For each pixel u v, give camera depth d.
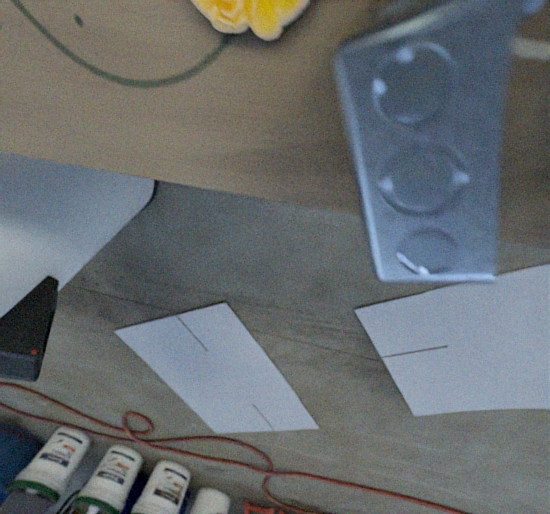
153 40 0.214
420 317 1.246
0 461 2.786
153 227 1.295
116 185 0.974
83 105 0.250
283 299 1.359
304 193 0.251
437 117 0.113
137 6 0.206
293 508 2.583
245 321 1.488
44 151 0.282
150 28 0.211
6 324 0.689
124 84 0.234
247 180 0.255
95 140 0.265
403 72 0.109
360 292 1.250
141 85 0.232
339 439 1.876
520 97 0.189
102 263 1.478
